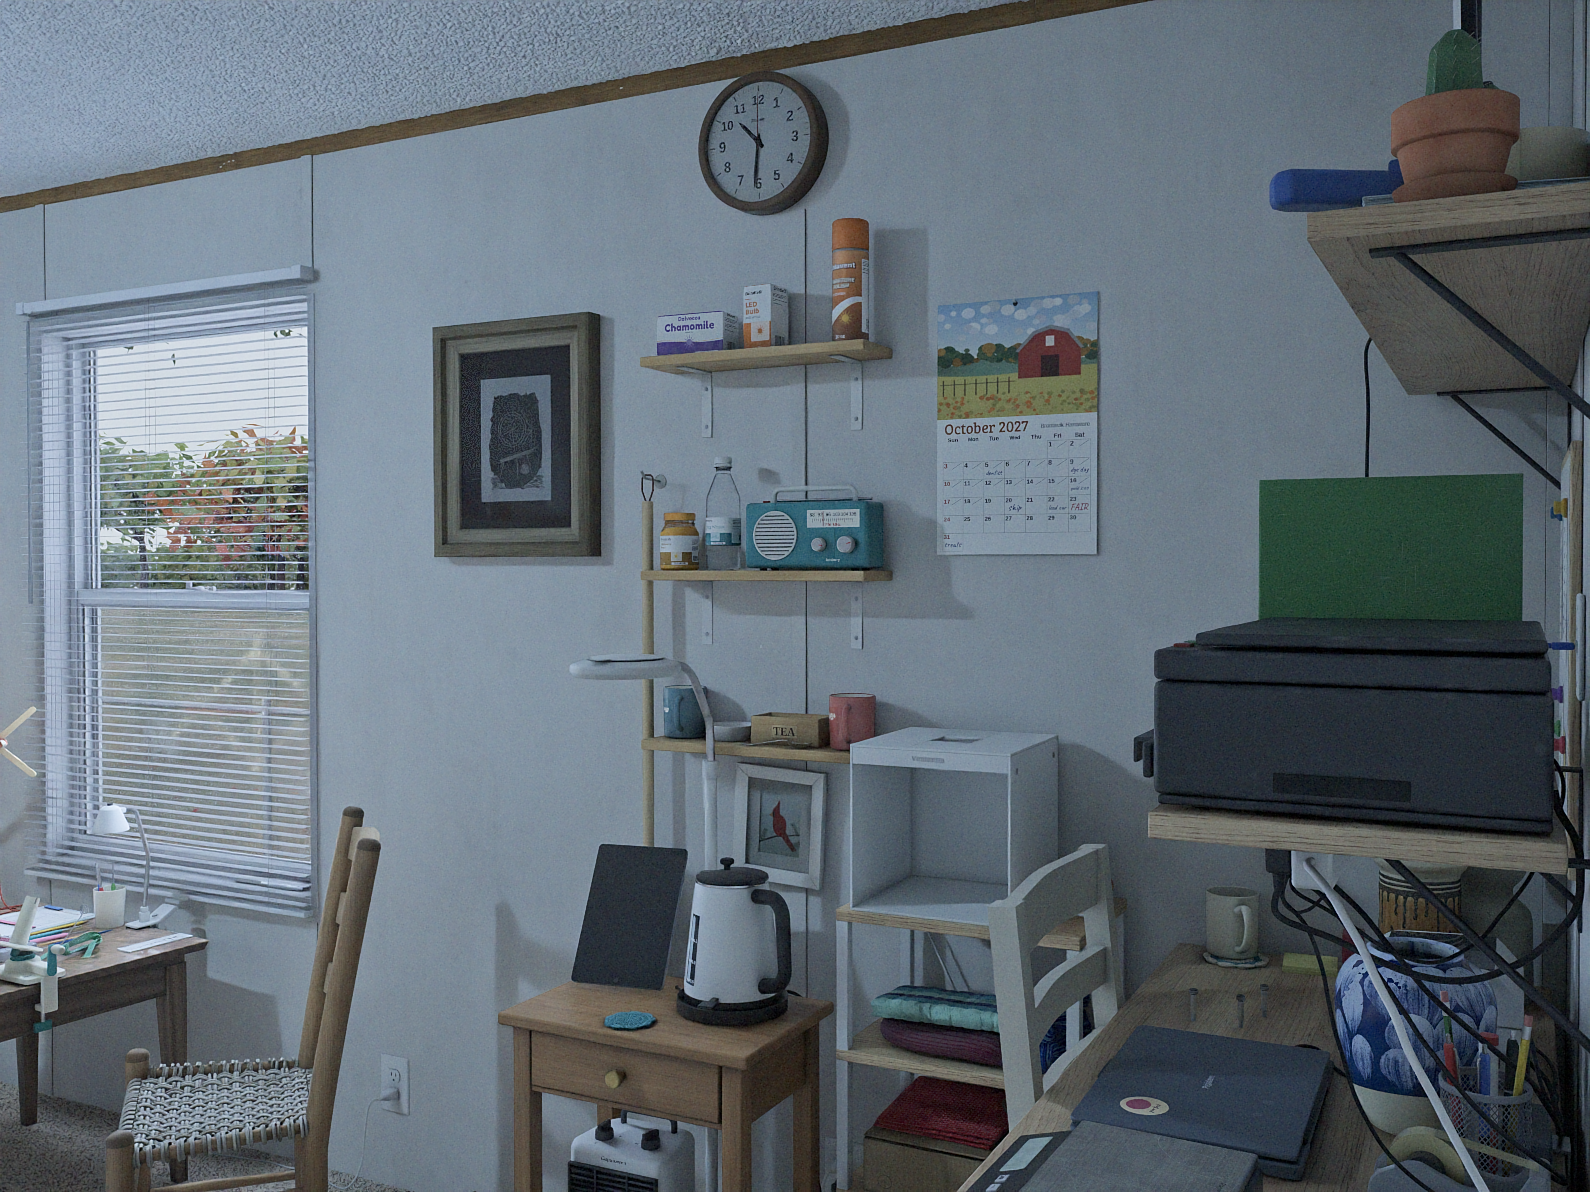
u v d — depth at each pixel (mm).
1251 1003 1914
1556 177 1152
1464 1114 1336
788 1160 2580
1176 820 1125
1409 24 2074
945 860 2393
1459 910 1864
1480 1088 1330
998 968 1609
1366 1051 1460
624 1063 2163
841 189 2502
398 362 2984
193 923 3300
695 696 2576
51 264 3501
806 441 2541
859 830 2213
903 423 2454
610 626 2744
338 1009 2372
